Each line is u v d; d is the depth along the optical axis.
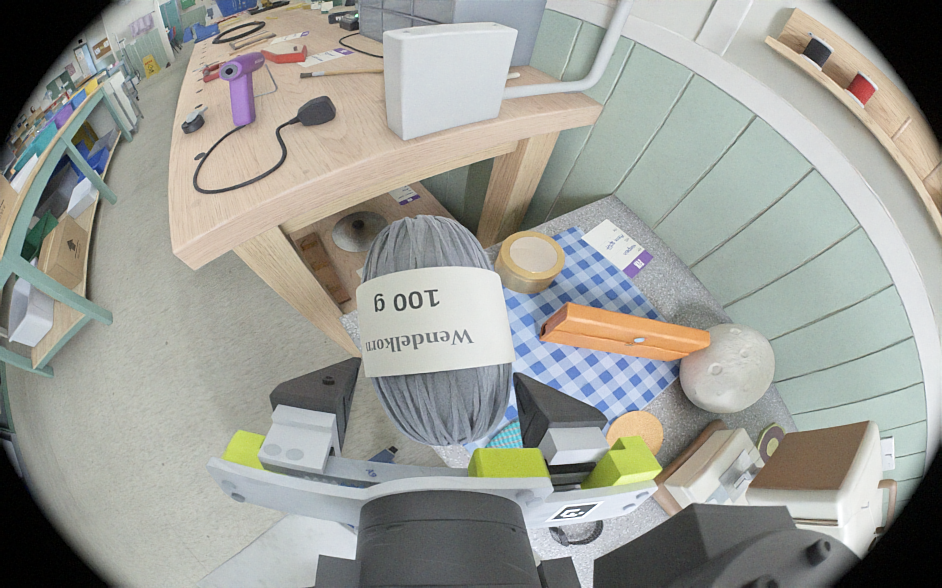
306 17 0.694
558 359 0.415
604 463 0.111
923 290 0.115
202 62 0.519
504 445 0.353
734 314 0.459
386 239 0.189
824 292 0.283
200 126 0.339
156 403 0.898
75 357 0.860
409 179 0.481
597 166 0.546
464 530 0.068
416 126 0.329
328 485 0.086
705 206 0.409
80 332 0.925
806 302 0.319
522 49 0.438
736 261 0.410
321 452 0.096
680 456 0.348
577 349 0.422
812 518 0.109
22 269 0.379
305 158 0.323
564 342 0.407
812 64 0.112
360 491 0.087
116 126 1.409
